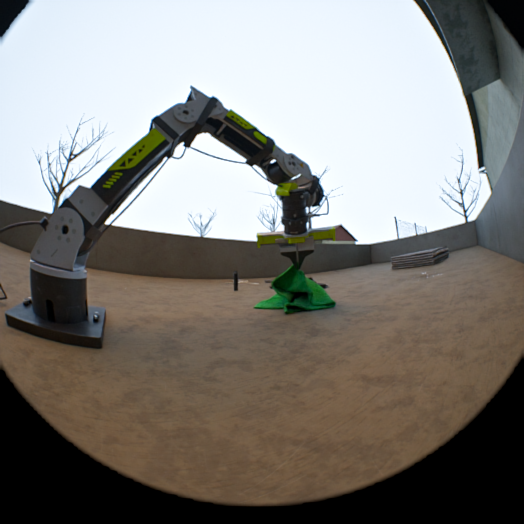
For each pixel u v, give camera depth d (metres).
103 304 0.278
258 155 0.402
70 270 0.149
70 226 0.159
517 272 0.107
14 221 0.496
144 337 0.189
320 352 0.176
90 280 0.473
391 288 0.477
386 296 0.394
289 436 0.051
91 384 0.059
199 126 0.309
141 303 0.364
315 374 0.129
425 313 0.203
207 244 1.225
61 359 0.064
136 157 0.232
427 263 0.809
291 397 0.097
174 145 0.297
